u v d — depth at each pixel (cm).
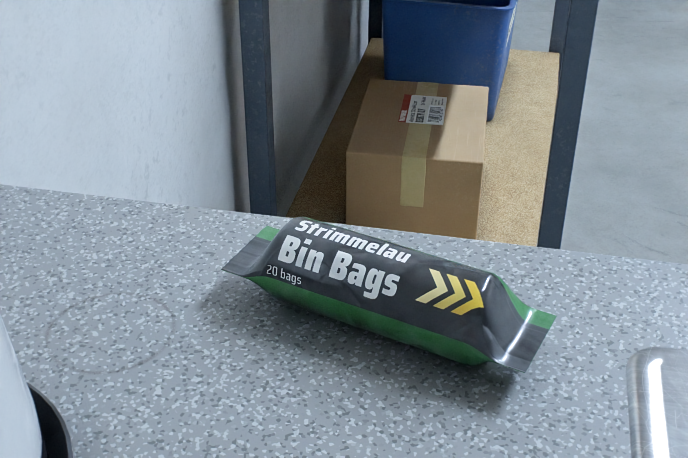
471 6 221.3
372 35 283.8
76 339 55.9
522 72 263.8
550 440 49.5
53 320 57.4
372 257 53.9
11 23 95.4
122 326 56.9
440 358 54.7
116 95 121.6
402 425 50.3
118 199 68.8
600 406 51.6
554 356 54.9
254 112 167.0
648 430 49.6
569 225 233.9
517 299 54.1
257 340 55.9
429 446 49.0
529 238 195.7
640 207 241.0
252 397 52.0
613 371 53.9
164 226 65.9
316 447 48.9
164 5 133.9
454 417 50.8
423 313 52.1
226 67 164.4
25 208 67.8
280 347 55.4
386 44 233.1
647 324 57.4
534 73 263.3
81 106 112.4
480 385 52.8
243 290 59.9
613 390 52.6
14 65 96.8
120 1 119.6
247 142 170.5
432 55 231.7
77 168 113.2
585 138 271.5
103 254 63.1
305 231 56.0
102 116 118.3
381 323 53.8
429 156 182.8
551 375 53.6
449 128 192.5
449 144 186.8
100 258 62.7
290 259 55.4
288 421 50.5
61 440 46.4
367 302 53.6
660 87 299.7
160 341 55.8
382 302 53.1
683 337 56.4
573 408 51.4
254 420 50.5
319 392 52.3
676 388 52.4
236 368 53.9
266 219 66.8
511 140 230.9
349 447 49.0
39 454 43.7
